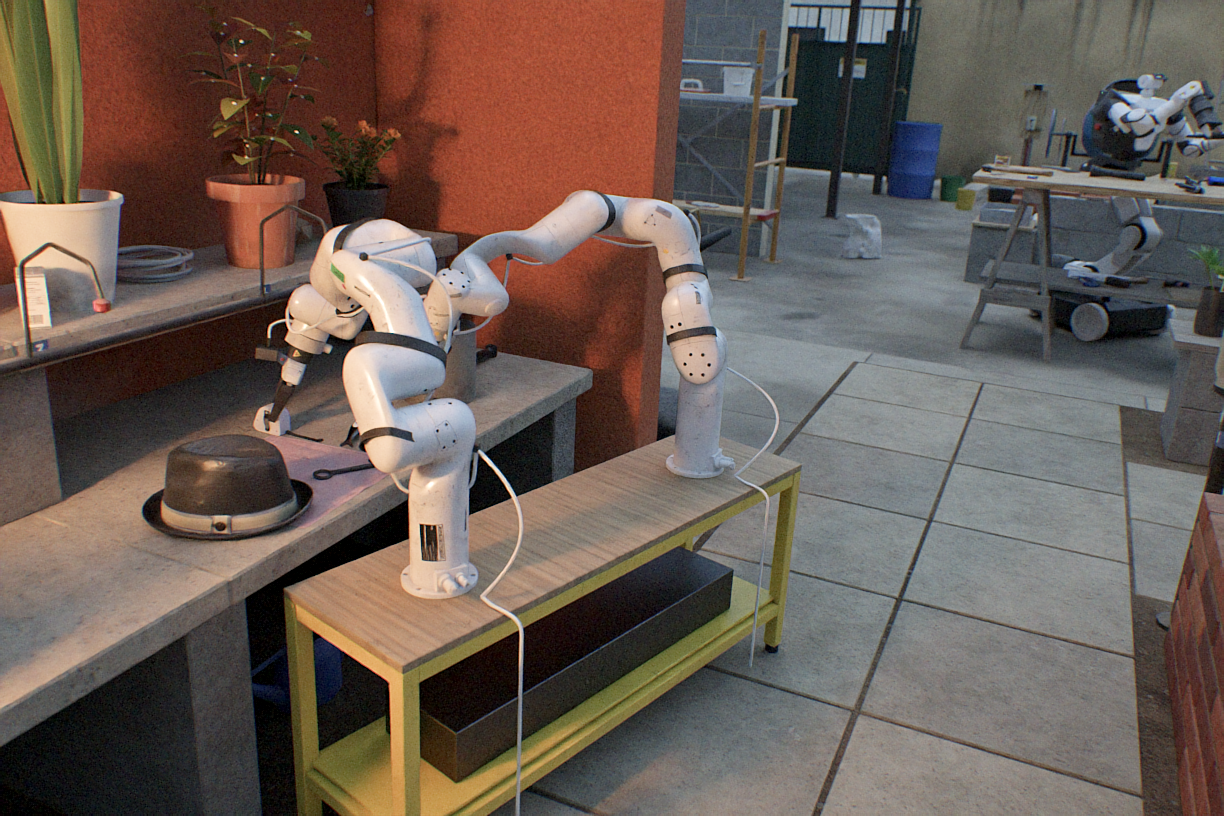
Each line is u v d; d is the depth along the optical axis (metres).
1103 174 4.978
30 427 1.640
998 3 11.351
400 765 1.494
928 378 4.539
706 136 7.073
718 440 2.142
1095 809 1.918
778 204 6.884
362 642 1.490
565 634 1.944
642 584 2.143
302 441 2.029
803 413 4.013
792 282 6.393
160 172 2.192
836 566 2.794
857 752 2.042
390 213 2.882
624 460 2.196
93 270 1.447
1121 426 4.058
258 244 2.127
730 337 5.054
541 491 2.020
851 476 3.413
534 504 1.961
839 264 7.050
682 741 2.046
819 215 9.281
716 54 6.881
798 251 7.455
